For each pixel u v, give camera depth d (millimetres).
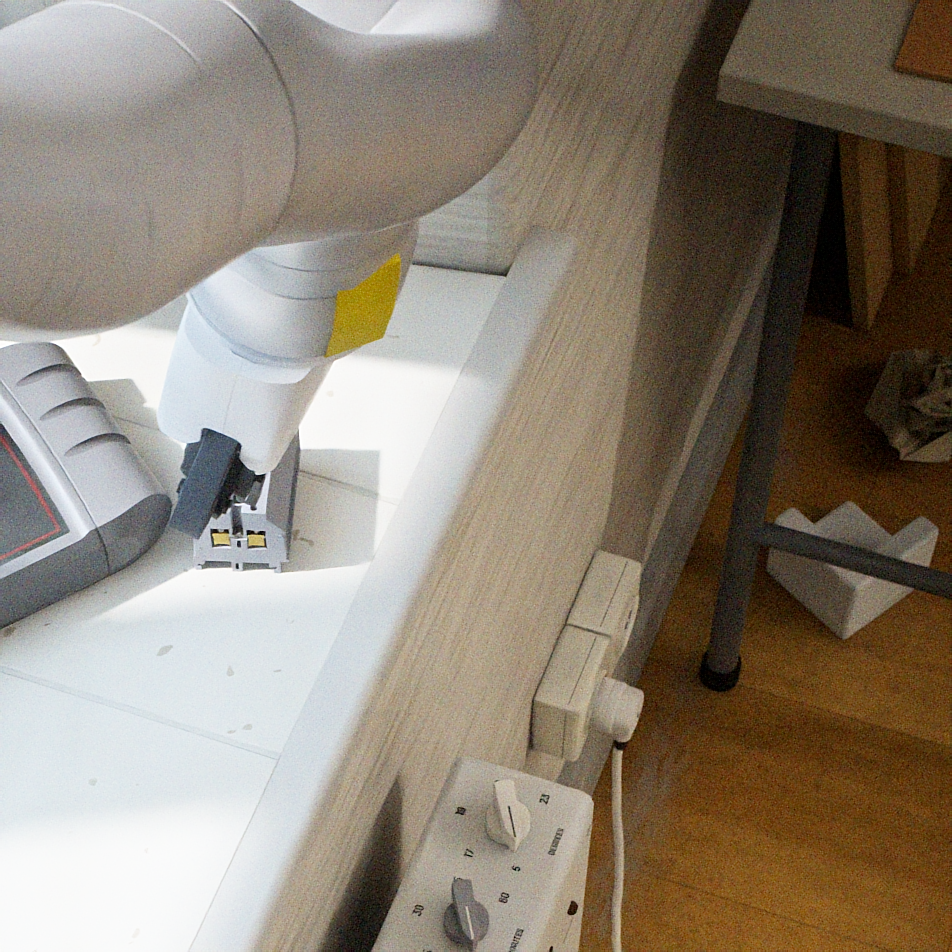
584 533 1679
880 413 2164
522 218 1209
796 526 2055
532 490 1454
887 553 2037
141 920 1059
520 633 1566
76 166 523
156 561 1149
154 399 1194
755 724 2055
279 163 579
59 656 1126
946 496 2154
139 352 1209
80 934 1057
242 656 1121
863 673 2072
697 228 1730
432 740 1405
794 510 2063
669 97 1476
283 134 577
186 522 917
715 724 2057
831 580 2044
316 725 1101
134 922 1059
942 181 2308
